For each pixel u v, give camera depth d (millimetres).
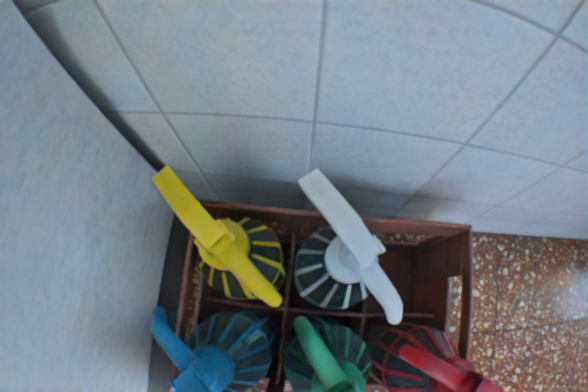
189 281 325
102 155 255
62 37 170
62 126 193
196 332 281
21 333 148
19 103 143
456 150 268
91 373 231
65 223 209
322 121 261
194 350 218
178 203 213
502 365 426
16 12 115
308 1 145
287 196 464
